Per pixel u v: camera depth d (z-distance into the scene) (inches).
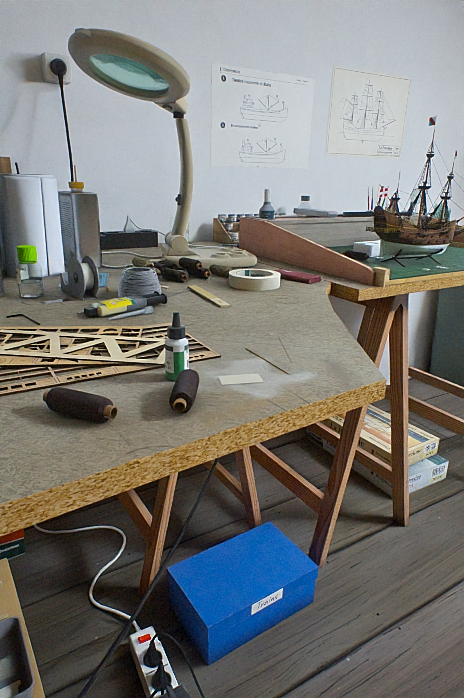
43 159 54.23
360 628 45.78
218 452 17.55
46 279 40.68
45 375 21.85
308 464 70.95
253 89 64.79
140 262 41.66
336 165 75.75
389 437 67.94
